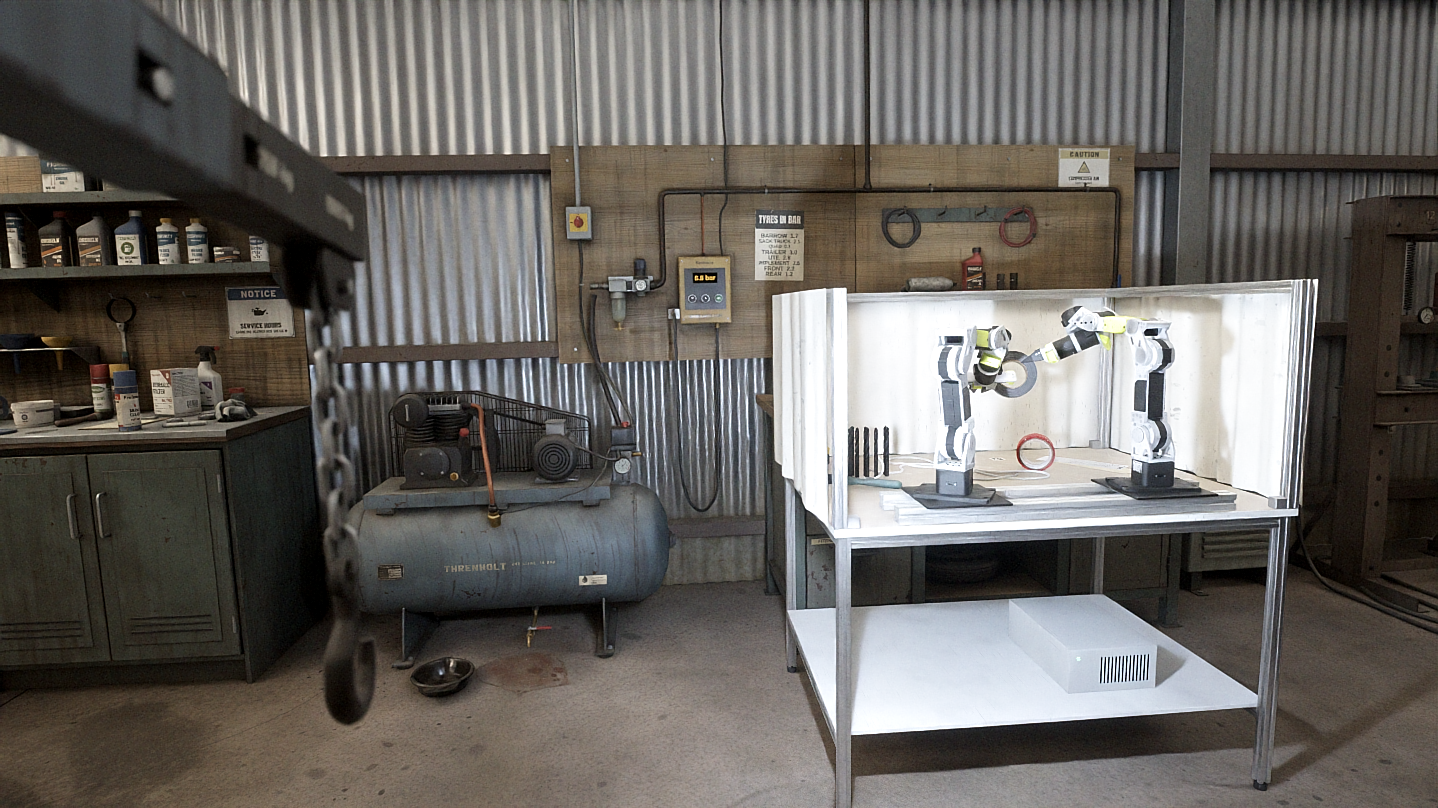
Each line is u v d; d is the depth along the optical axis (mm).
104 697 2546
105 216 3009
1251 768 2021
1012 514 1797
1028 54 3410
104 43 374
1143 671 2012
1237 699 1947
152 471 2506
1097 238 3407
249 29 3102
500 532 2724
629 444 2892
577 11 3208
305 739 2280
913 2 3335
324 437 705
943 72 3380
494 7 3188
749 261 3273
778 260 3283
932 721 1894
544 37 3207
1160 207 3547
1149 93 3481
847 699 1820
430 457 2760
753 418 3487
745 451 3491
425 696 2533
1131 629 2107
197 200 528
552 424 2856
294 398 3156
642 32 3257
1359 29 3540
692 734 2275
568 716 2392
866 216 3298
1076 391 2669
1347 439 3256
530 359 3364
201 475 2522
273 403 3150
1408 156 3528
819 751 2171
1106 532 1816
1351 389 3229
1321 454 3769
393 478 2979
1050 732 2231
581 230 3132
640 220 3211
